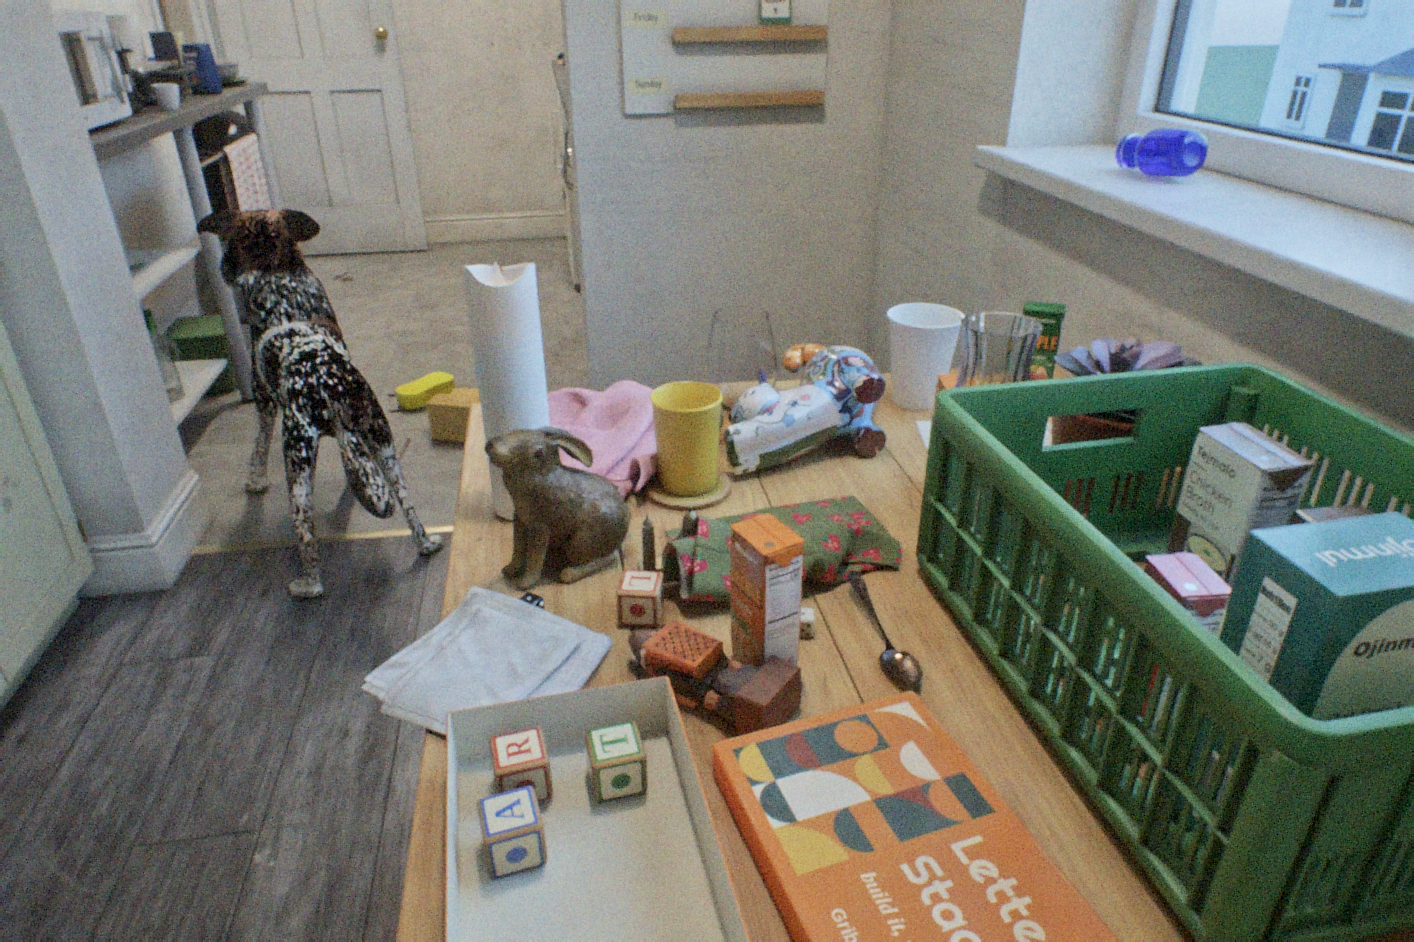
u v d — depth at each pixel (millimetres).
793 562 641
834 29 1790
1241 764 441
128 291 2045
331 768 1603
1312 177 1047
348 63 4308
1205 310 996
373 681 687
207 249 2789
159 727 1696
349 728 1690
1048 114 1379
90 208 1905
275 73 4287
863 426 1000
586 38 1725
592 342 2001
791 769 579
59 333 1810
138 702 1756
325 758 1624
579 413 1095
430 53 4490
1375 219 955
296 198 4563
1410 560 453
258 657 1872
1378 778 432
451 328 3670
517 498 768
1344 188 1006
